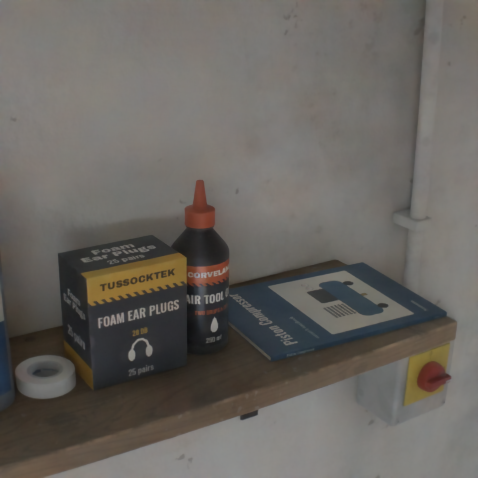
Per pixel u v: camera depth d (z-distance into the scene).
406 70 0.967
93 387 0.702
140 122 0.798
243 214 0.901
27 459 0.607
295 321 0.827
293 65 0.875
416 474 1.241
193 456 0.972
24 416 0.662
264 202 0.911
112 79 0.767
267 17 0.839
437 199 1.066
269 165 0.899
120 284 0.685
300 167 0.924
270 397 0.724
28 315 0.795
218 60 0.823
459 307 1.164
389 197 1.016
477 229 1.132
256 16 0.831
